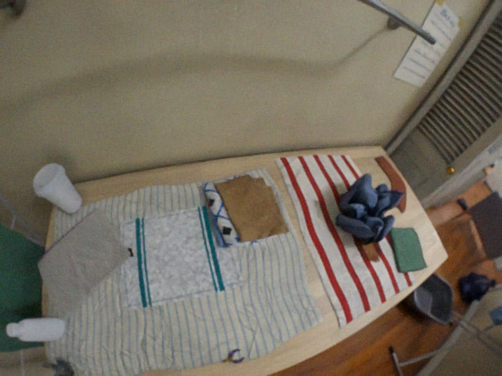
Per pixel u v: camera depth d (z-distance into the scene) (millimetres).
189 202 466
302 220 490
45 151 314
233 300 362
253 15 258
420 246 495
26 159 299
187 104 379
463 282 1252
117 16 188
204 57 303
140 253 374
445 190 1489
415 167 748
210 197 457
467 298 1167
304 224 484
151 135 414
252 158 580
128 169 476
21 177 325
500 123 344
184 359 280
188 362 278
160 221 423
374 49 356
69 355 217
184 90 349
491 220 1227
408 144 750
